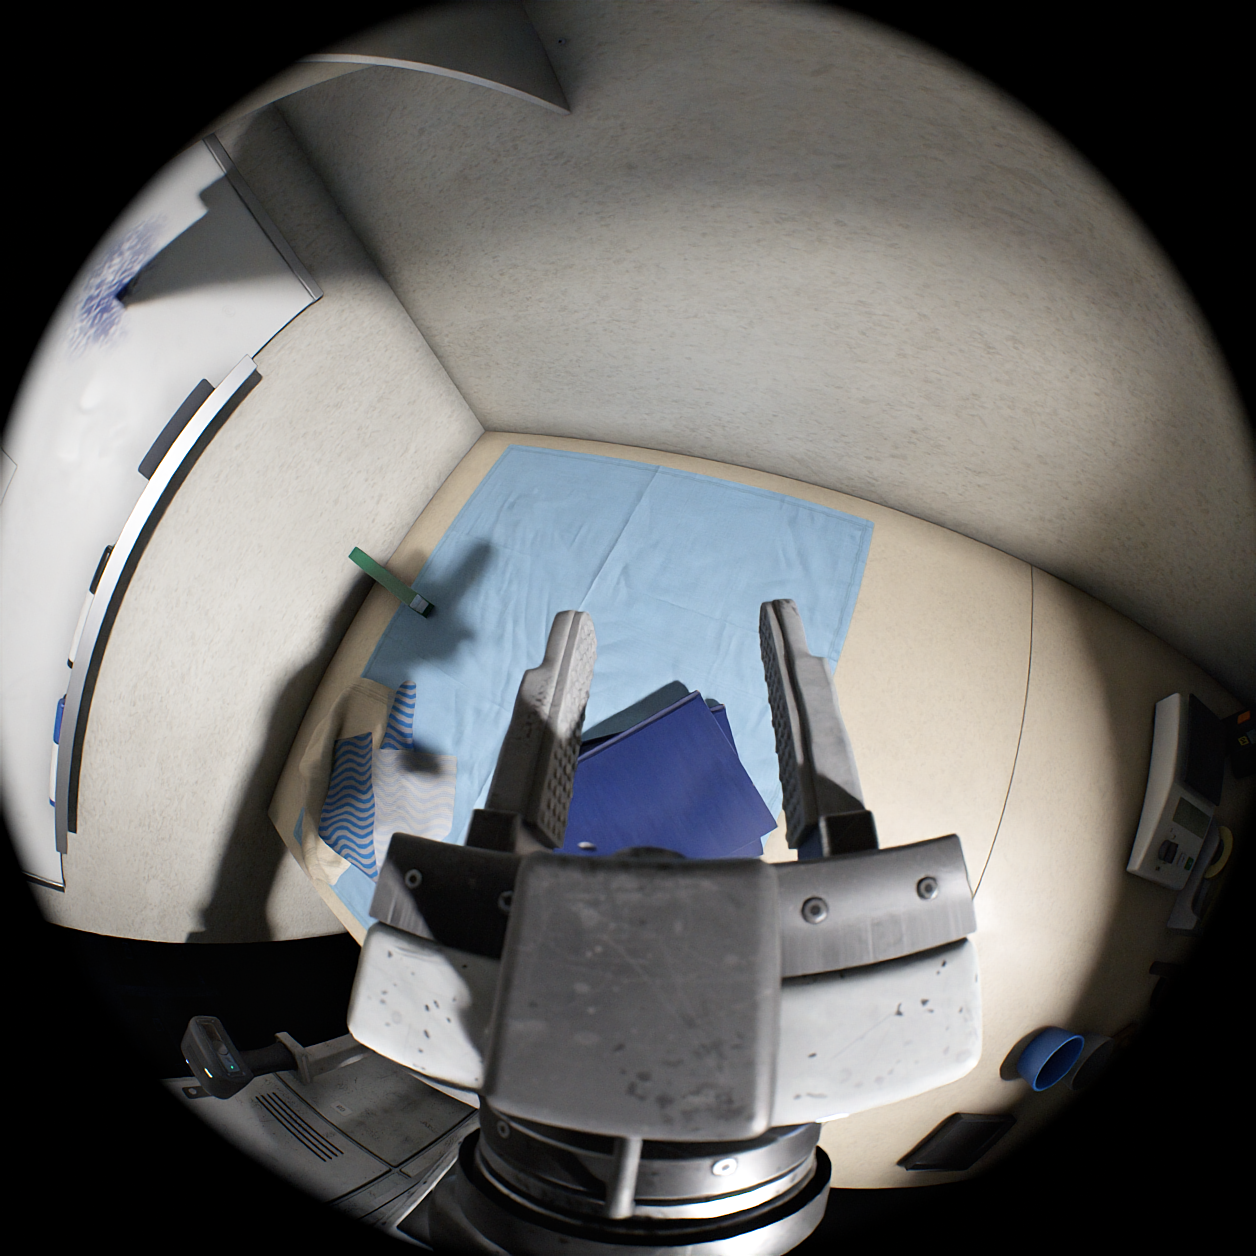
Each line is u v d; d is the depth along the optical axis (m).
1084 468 0.188
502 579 0.468
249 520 0.339
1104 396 0.129
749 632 0.370
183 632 0.289
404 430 0.493
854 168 0.119
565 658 0.118
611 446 0.519
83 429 0.100
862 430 0.323
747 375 0.335
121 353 0.107
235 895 0.363
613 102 0.122
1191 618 0.153
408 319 0.412
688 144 0.147
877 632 0.338
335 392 0.377
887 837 0.266
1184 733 0.132
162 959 0.710
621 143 0.158
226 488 0.299
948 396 0.238
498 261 0.301
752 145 0.134
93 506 0.142
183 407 0.188
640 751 0.328
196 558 0.288
